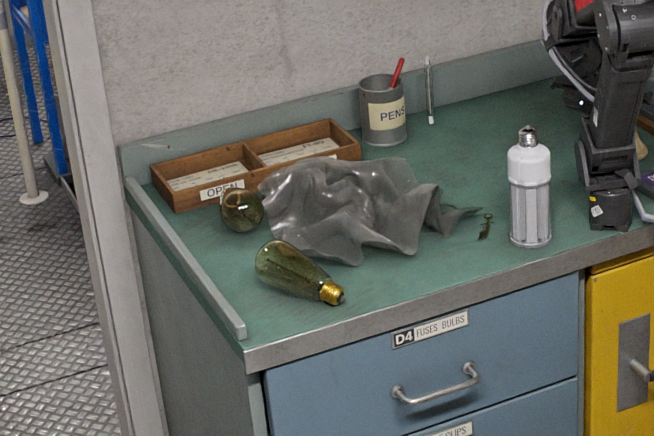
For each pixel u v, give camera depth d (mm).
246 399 1911
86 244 2385
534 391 2077
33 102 4654
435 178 2210
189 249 2081
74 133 2227
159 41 2220
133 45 2205
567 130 2319
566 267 1992
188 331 2135
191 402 2254
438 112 2423
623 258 2054
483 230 2054
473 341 1986
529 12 2469
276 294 1950
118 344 2400
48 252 4052
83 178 2262
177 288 2128
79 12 2140
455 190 2169
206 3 2225
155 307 2320
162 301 2255
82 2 2135
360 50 2367
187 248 2040
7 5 5590
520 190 1963
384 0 2347
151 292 2319
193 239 2107
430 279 1948
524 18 2470
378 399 1960
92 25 2156
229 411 2024
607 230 2022
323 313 1897
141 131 2269
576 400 2114
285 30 2298
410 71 2409
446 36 2422
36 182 4336
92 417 3324
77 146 2236
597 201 2004
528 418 2089
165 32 2218
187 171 2287
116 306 2368
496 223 2068
